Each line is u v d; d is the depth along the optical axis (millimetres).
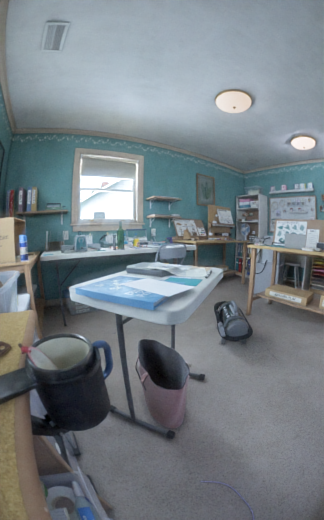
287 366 1122
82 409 161
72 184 2191
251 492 332
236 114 1780
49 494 124
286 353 1280
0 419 88
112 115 1831
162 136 2504
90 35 592
